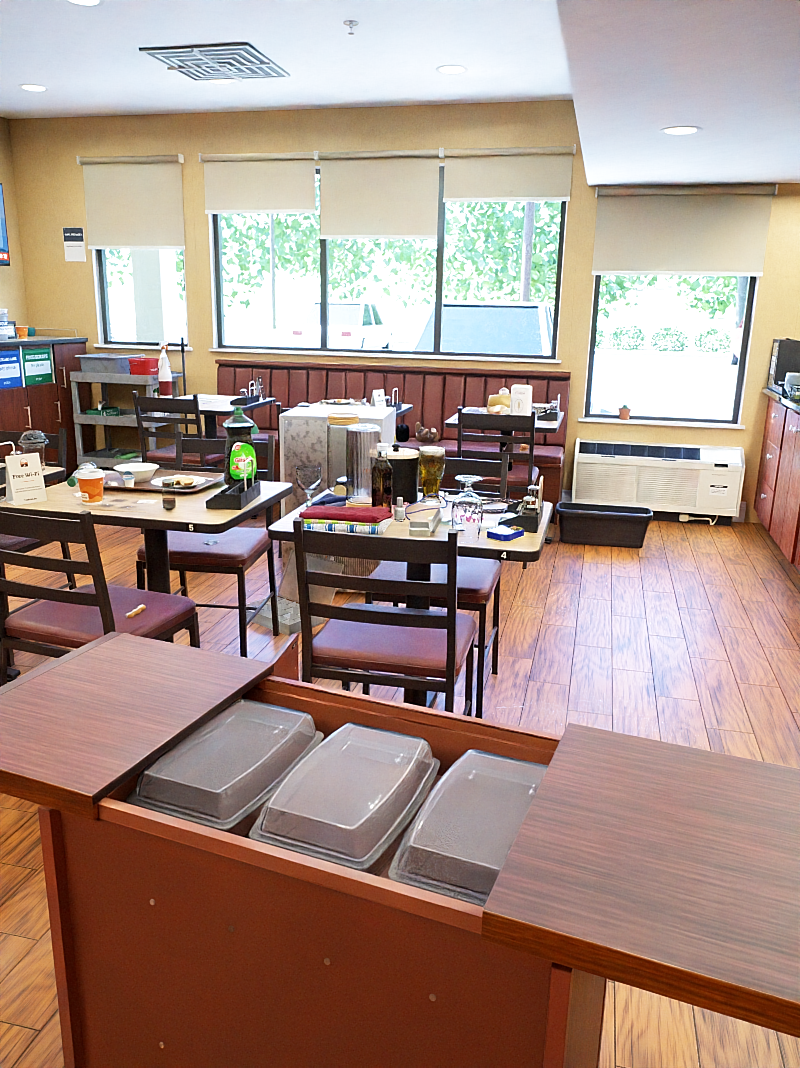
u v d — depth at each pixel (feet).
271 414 20.008
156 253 28.665
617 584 14.016
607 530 16.158
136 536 16.303
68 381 20.339
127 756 3.837
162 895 3.597
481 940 3.011
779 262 16.937
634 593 13.588
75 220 20.318
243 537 10.534
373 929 3.192
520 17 12.332
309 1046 3.472
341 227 18.787
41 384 19.469
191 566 9.943
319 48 14.011
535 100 17.220
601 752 3.952
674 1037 5.308
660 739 8.988
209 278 19.881
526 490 14.584
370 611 6.831
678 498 17.886
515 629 11.965
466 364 18.948
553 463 17.319
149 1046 3.871
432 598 8.903
